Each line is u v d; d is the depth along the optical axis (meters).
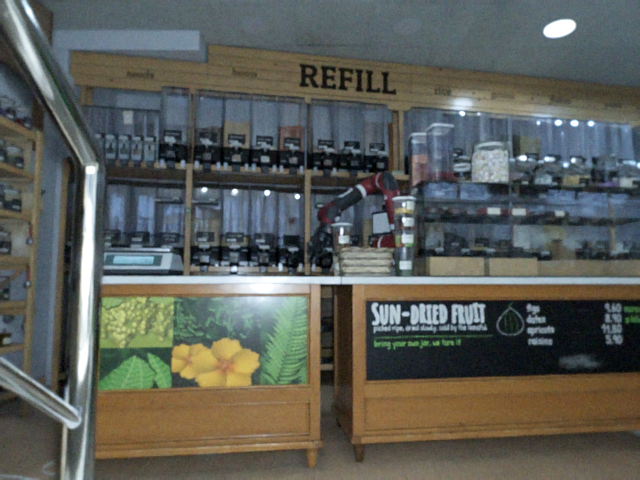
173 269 2.147
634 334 2.248
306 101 3.889
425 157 2.353
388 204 2.627
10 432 2.396
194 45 3.554
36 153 2.795
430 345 2.098
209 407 1.913
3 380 0.551
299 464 1.986
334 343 2.533
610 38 3.678
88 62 3.566
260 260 3.304
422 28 3.537
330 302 3.963
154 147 3.229
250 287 1.968
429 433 2.040
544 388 2.144
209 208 3.637
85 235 0.742
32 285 2.735
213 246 3.332
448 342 2.111
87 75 3.556
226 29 3.557
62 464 0.713
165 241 3.263
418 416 2.061
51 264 3.514
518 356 2.153
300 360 1.984
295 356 1.982
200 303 1.945
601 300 2.239
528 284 2.179
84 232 0.742
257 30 3.564
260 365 1.958
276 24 3.486
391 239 2.677
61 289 3.134
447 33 3.608
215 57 3.767
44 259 3.433
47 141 3.467
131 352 1.890
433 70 4.151
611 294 2.235
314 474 1.884
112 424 1.855
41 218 3.394
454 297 2.132
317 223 4.001
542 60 4.047
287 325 1.989
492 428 2.092
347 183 3.916
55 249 3.524
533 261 2.205
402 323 2.088
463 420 2.088
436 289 2.112
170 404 1.881
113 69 3.598
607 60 4.045
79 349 0.725
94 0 3.189
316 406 1.960
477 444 2.233
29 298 2.717
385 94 4.038
